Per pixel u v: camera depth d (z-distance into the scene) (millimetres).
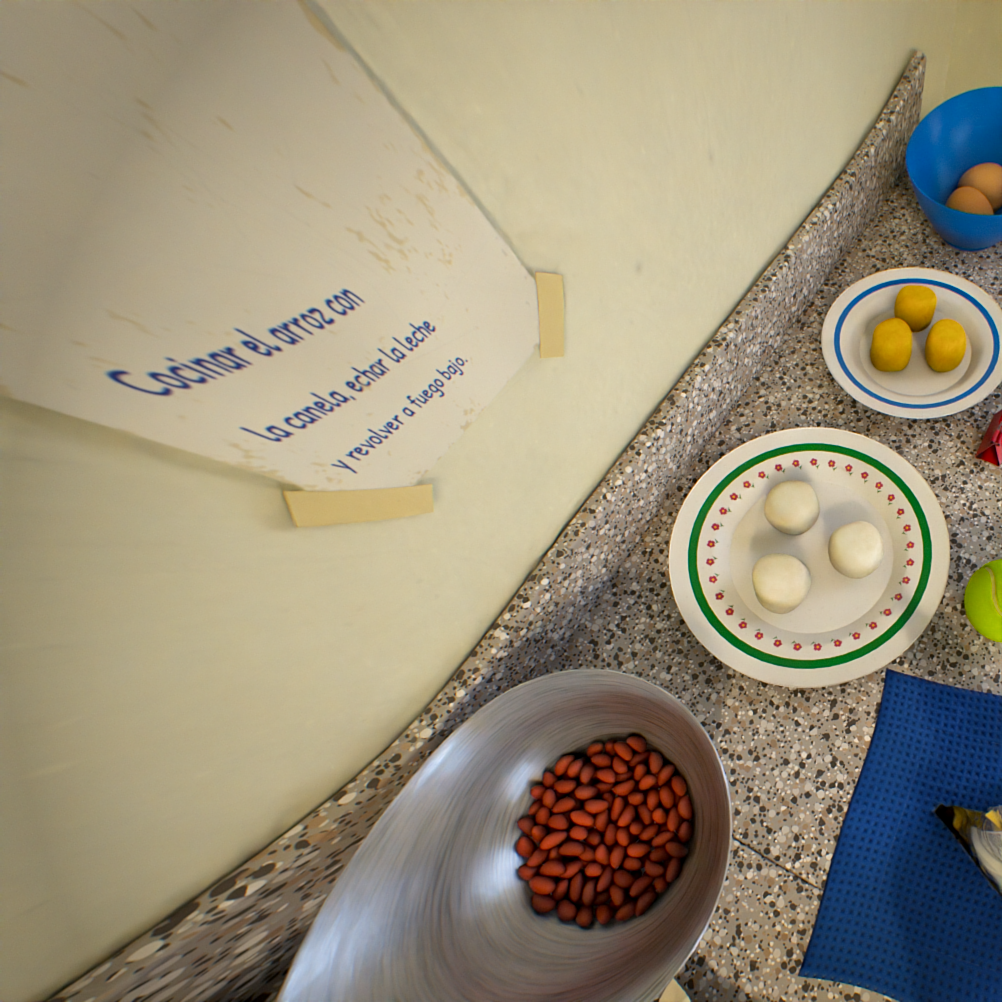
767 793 401
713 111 369
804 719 419
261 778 315
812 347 544
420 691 354
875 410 518
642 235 352
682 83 344
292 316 234
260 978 371
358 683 318
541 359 324
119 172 214
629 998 293
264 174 225
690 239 393
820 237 522
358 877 309
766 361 539
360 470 262
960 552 467
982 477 492
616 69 309
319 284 235
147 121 215
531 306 296
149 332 221
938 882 380
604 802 364
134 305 219
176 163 217
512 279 282
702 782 360
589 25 296
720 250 429
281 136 226
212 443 235
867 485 477
